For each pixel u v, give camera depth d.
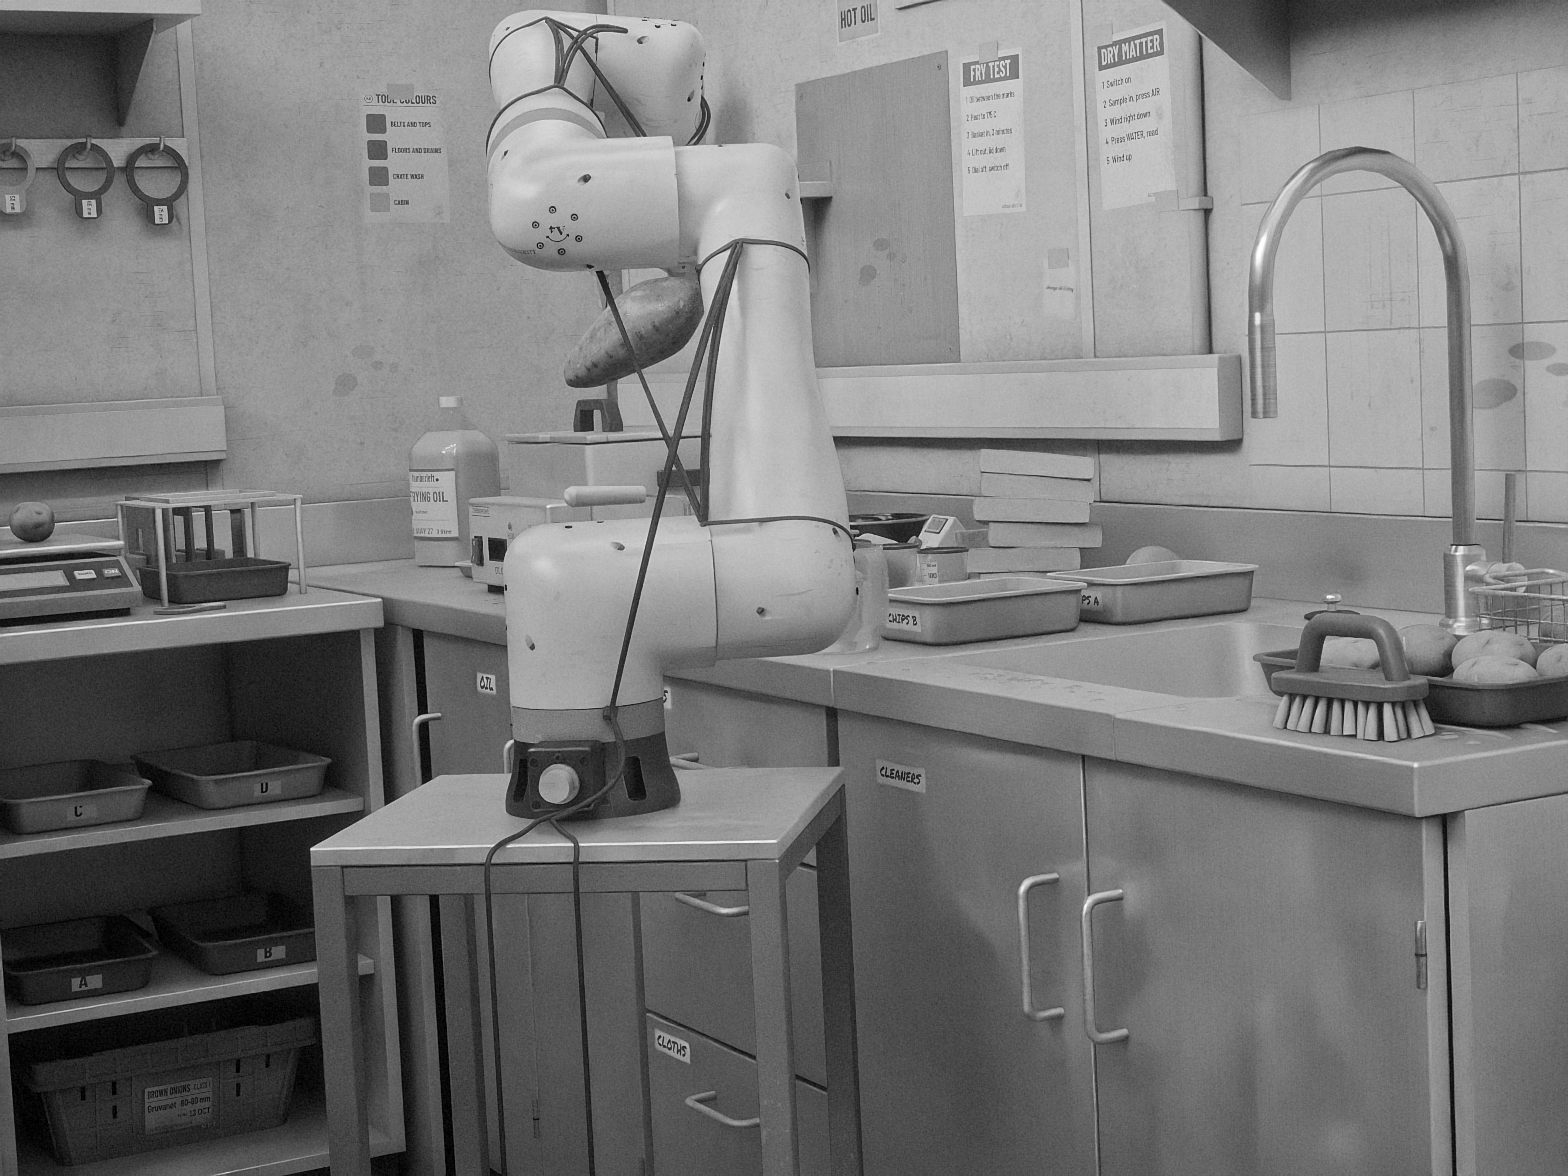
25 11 3.760
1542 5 2.627
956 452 3.632
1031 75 3.400
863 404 3.766
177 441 4.116
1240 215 3.060
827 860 2.494
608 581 2.283
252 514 3.892
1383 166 2.572
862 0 3.744
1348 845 1.972
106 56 4.068
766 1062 2.168
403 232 4.316
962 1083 2.480
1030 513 3.179
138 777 3.627
